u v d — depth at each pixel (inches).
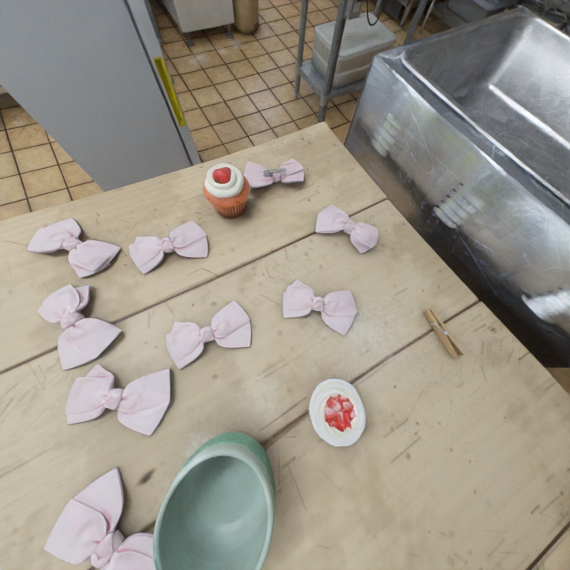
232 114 68.78
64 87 28.76
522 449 11.56
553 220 11.39
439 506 10.54
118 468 10.24
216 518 9.48
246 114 69.16
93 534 9.03
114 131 34.29
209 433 10.90
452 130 13.30
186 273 13.73
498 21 17.07
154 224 14.81
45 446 10.47
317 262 14.57
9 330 12.07
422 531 10.20
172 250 13.84
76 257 12.94
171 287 13.35
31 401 11.03
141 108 33.33
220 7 74.06
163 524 7.72
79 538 9.01
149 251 13.37
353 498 10.41
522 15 17.59
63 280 13.14
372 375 12.27
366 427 11.39
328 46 58.59
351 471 10.73
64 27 25.20
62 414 10.90
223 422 11.08
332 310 12.75
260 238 14.96
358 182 17.26
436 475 10.93
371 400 11.83
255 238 14.94
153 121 35.19
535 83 18.53
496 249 13.95
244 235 14.97
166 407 10.92
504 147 12.47
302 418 11.39
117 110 32.47
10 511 9.70
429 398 12.07
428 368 12.61
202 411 11.19
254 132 66.78
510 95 19.81
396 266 14.82
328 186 16.95
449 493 10.73
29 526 9.57
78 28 25.61
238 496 9.79
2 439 10.50
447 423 11.72
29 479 10.07
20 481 10.03
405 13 87.87
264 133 66.92
